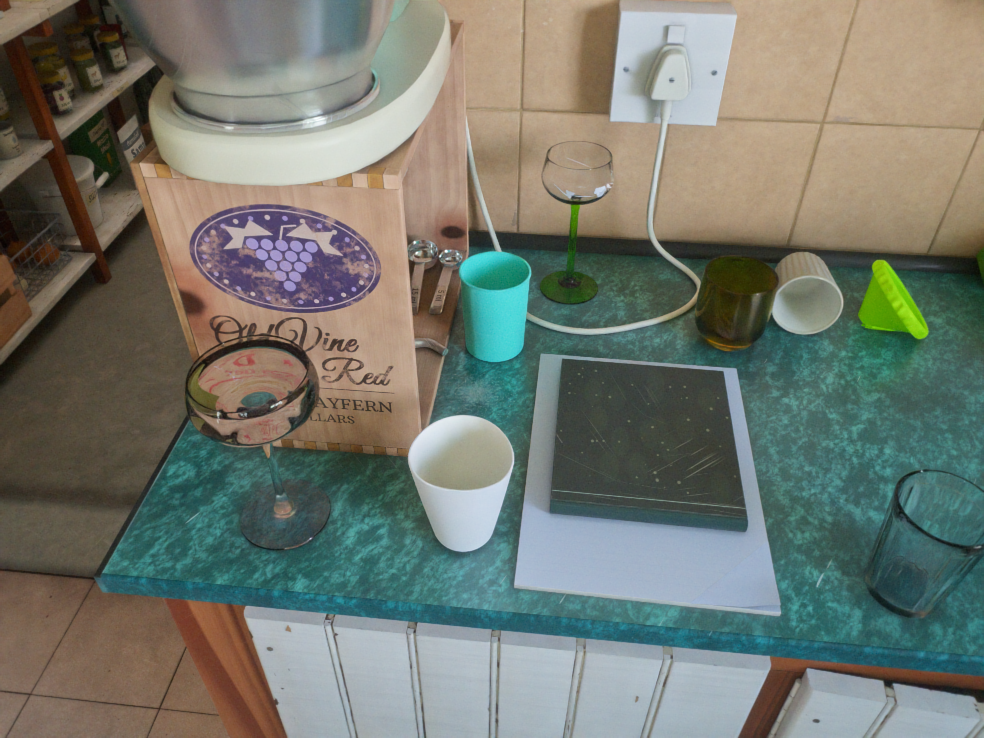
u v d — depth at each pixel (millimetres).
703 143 924
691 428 743
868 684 668
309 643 706
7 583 1684
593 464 708
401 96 572
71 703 1480
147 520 686
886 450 748
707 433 738
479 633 678
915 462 736
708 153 932
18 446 1997
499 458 639
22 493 1878
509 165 969
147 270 2622
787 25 831
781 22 829
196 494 708
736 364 846
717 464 708
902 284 907
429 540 668
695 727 729
